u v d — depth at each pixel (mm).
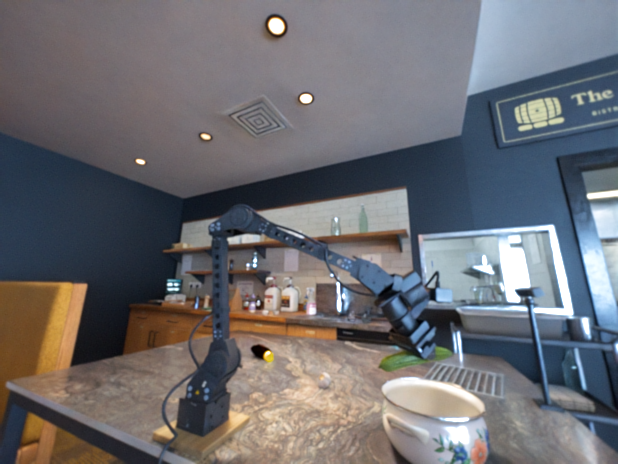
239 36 1407
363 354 1344
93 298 2863
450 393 618
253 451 539
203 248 3179
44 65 1603
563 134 1913
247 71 1638
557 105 1970
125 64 1594
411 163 2440
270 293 2633
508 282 3402
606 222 4031
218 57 1539
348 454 534
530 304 823
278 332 2075
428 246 6145
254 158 2761
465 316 1582
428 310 2102
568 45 1826
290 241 663
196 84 1750
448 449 450
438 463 452
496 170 2090
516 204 1975
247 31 1378
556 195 1870
